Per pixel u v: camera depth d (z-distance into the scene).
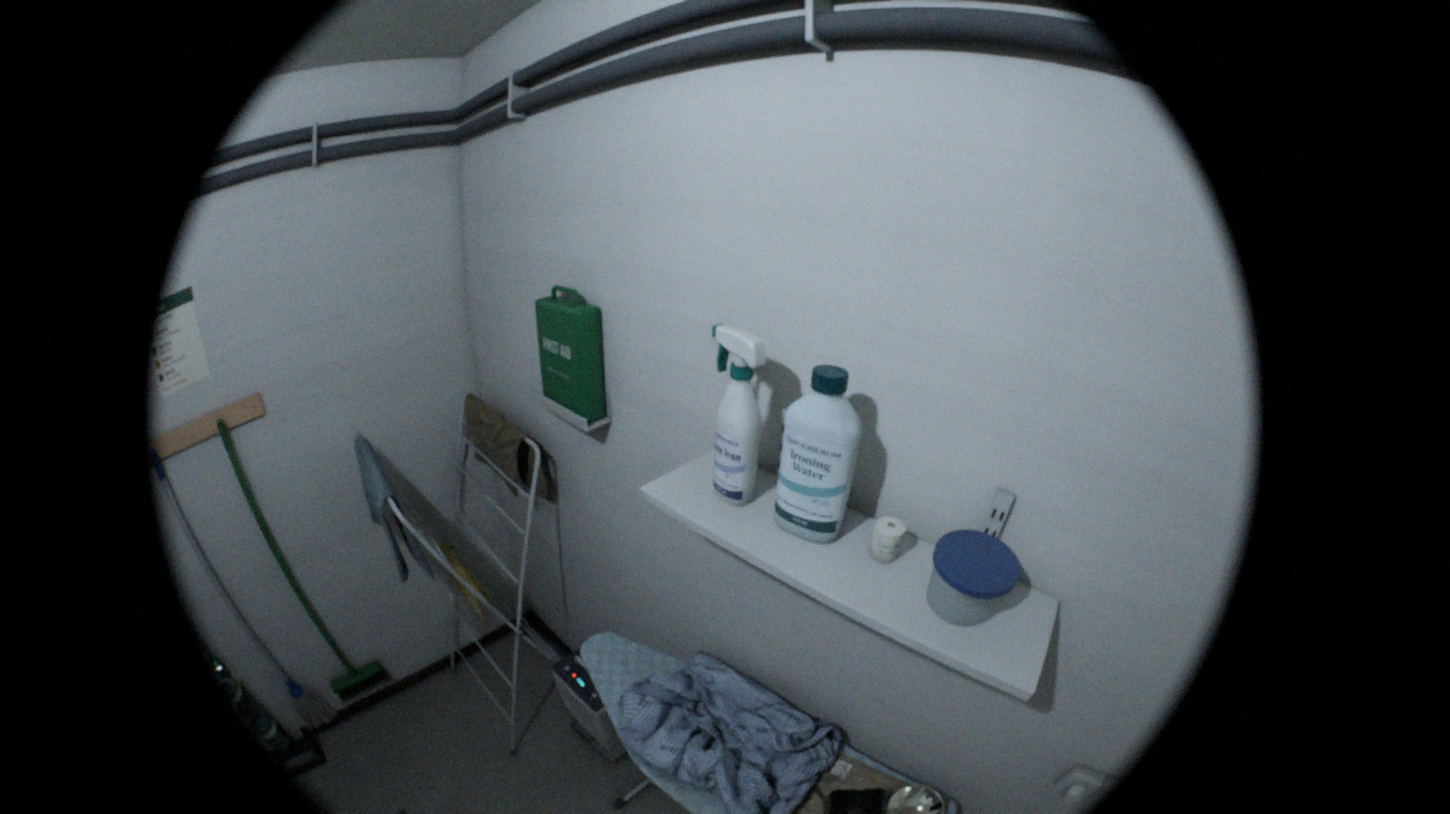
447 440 1.611
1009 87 0.366
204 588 0.901
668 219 0.781
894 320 0.579
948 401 0.561
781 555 0.611
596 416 1.062
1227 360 0.285
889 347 0.596
